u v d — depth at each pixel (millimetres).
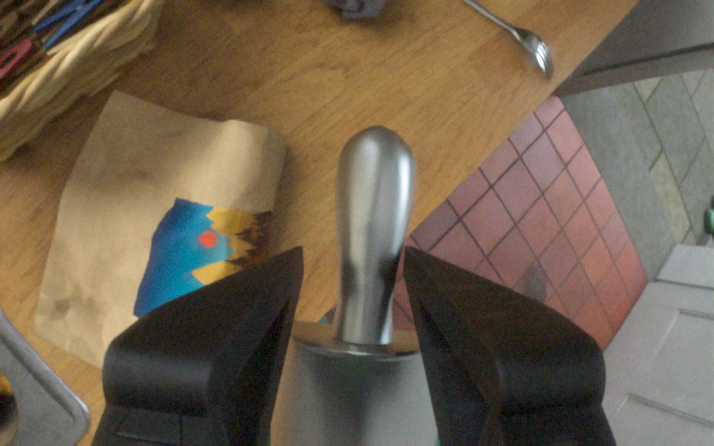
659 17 928
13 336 288
